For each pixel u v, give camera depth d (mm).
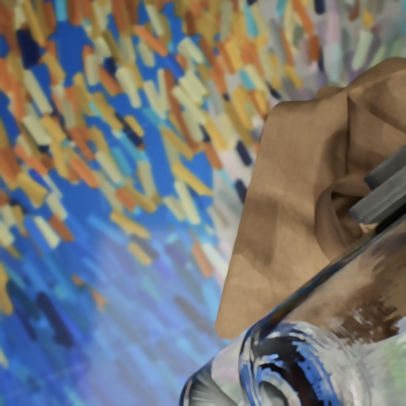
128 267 437
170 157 465
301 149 441
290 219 439
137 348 418
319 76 486
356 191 395
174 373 413
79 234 445
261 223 436
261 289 428
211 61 492
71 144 469
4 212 452
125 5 510
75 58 494
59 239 444
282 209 444
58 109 479
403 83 397
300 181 447
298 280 431
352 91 430
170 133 471
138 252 441
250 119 474
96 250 441
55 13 508
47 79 488
